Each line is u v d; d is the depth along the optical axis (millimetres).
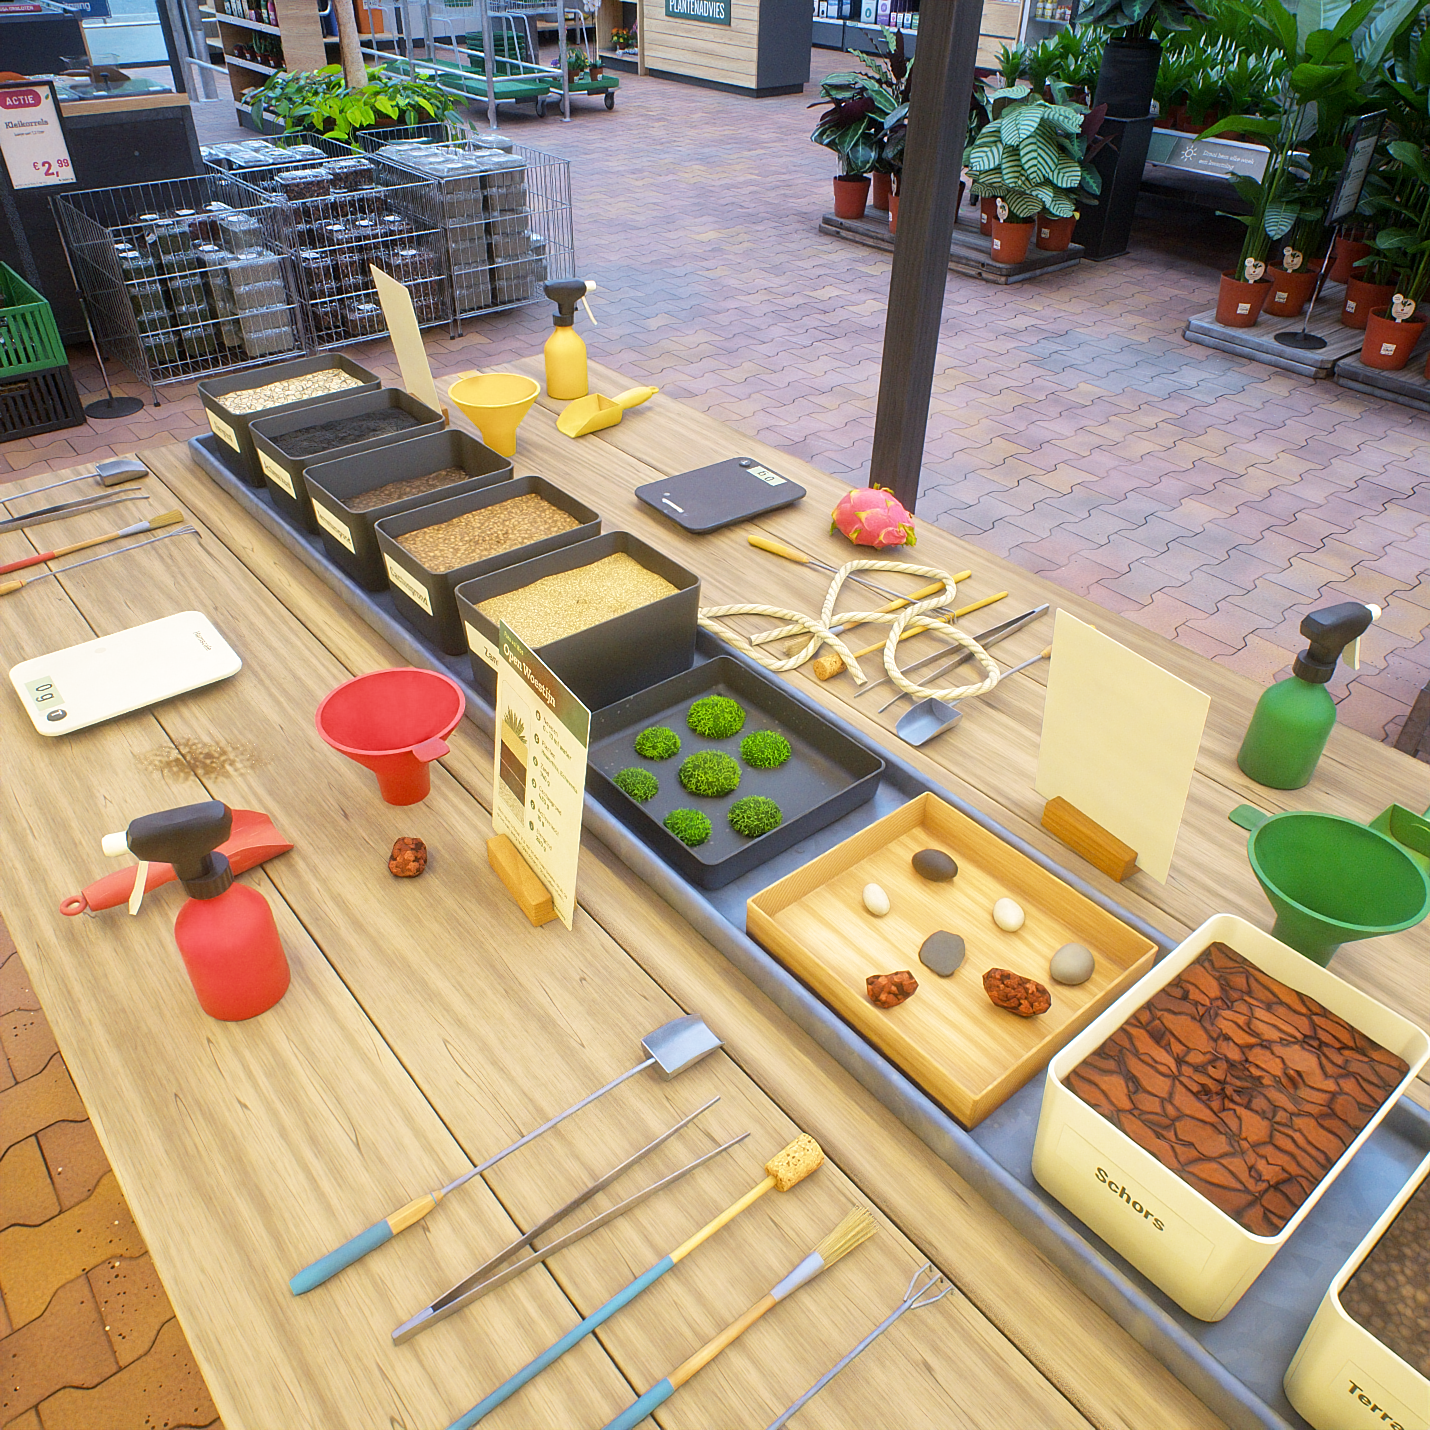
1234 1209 651
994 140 5251
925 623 1285
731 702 1150
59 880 971
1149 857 967
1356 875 907
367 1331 677
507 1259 712
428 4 8768
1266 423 4191
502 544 1274
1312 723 1041
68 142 3685
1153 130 5779
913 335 2869
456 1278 703
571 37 13151
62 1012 860
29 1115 1825
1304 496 3704
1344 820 912
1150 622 3069
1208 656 2940
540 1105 801
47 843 1007
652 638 1155
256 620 1305
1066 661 947
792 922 932
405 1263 710
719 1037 850
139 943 916
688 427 1770
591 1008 870
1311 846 921
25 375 3838
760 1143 780
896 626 1267
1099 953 910
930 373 2980
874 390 4403
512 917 944
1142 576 3269
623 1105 802
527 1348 670
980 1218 739
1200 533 3486
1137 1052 737
